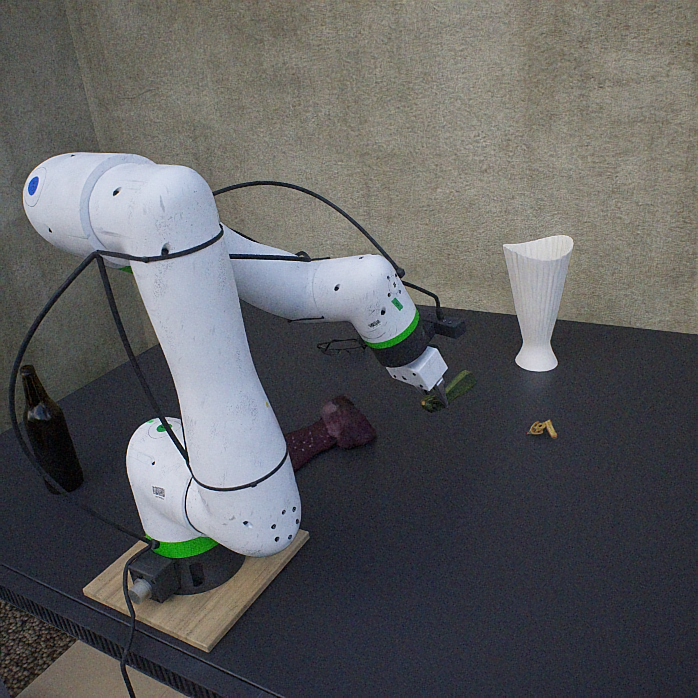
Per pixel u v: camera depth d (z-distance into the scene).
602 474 1.213
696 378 1.483
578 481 1.202
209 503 0.841
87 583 1.094
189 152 2.417
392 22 1.849
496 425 1.397
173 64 2.291
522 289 1.515
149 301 0.717
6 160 2.328
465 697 0.837
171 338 0.733
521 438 1.345
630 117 1.645
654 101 1.603
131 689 0.957
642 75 1.594
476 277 2.041
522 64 1.722
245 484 0.812
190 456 0.825
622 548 1.041
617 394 1.458
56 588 1.090
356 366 1.715
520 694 0.832
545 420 1.395
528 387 1.527
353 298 1.043
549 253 1.574
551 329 1.571
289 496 0.865
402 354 1.114
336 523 1.168
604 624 0.914
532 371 1.593
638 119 1.638
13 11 2.272
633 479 1.190
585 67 1.650
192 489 0.897
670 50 1.543
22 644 2.161
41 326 2.535
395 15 1.836
